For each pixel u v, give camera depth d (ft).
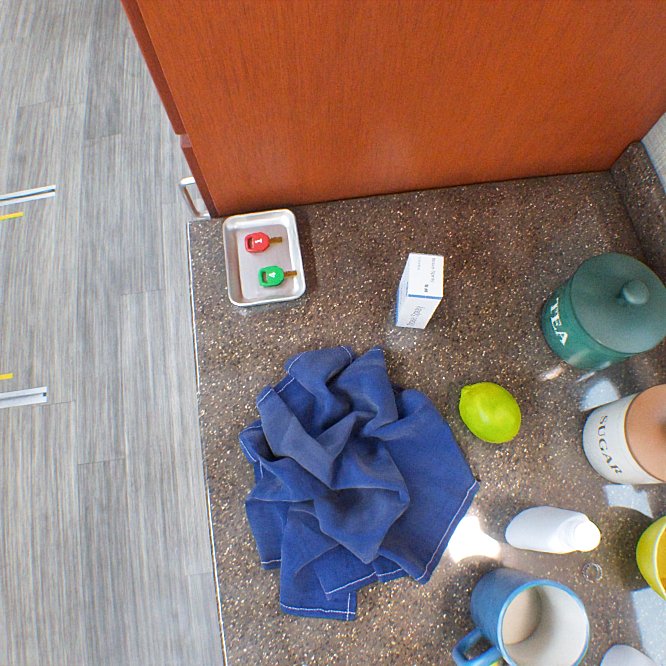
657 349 1.831
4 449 4.599
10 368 4.857
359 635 1.529
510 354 1.824
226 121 1.512
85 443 4.629
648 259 1.930
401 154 1.814
